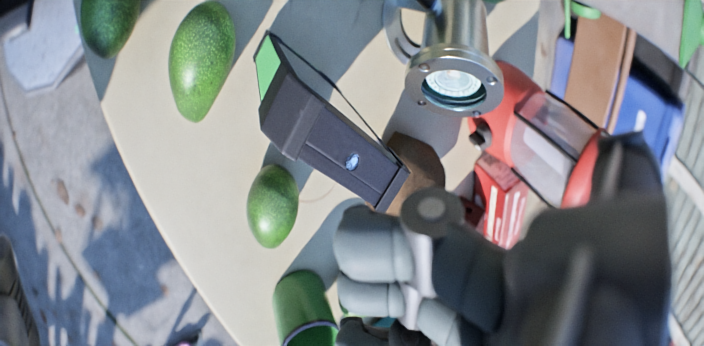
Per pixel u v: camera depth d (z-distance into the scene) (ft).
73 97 1.474
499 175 1.283
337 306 1.470
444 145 1.232
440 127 1.168
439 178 0.960
